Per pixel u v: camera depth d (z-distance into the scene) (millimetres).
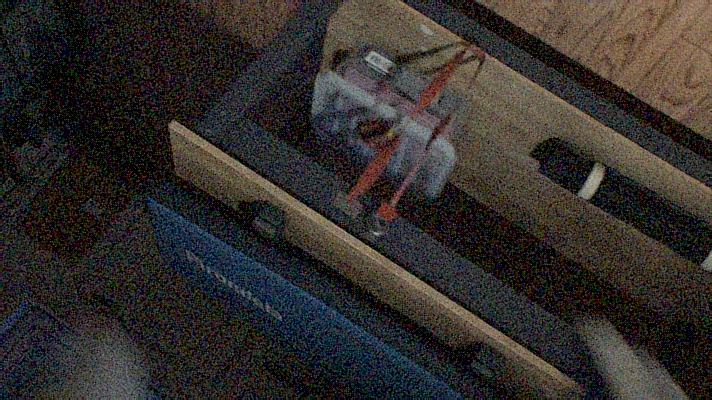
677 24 1816
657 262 2113
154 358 4154
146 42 3346
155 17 3135
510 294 1645
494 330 1567
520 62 1873
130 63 3595
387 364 1684
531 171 2105
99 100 4160
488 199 2328
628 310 2883
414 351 1591
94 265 4298
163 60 3389
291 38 1797
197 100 3510
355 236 1646
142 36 3324
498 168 2177
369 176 1696
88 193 4393
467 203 2921
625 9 1861
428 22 1874
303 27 1813
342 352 1799
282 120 3216
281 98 3080
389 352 1615
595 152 1905
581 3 1917
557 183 1925
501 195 2273
